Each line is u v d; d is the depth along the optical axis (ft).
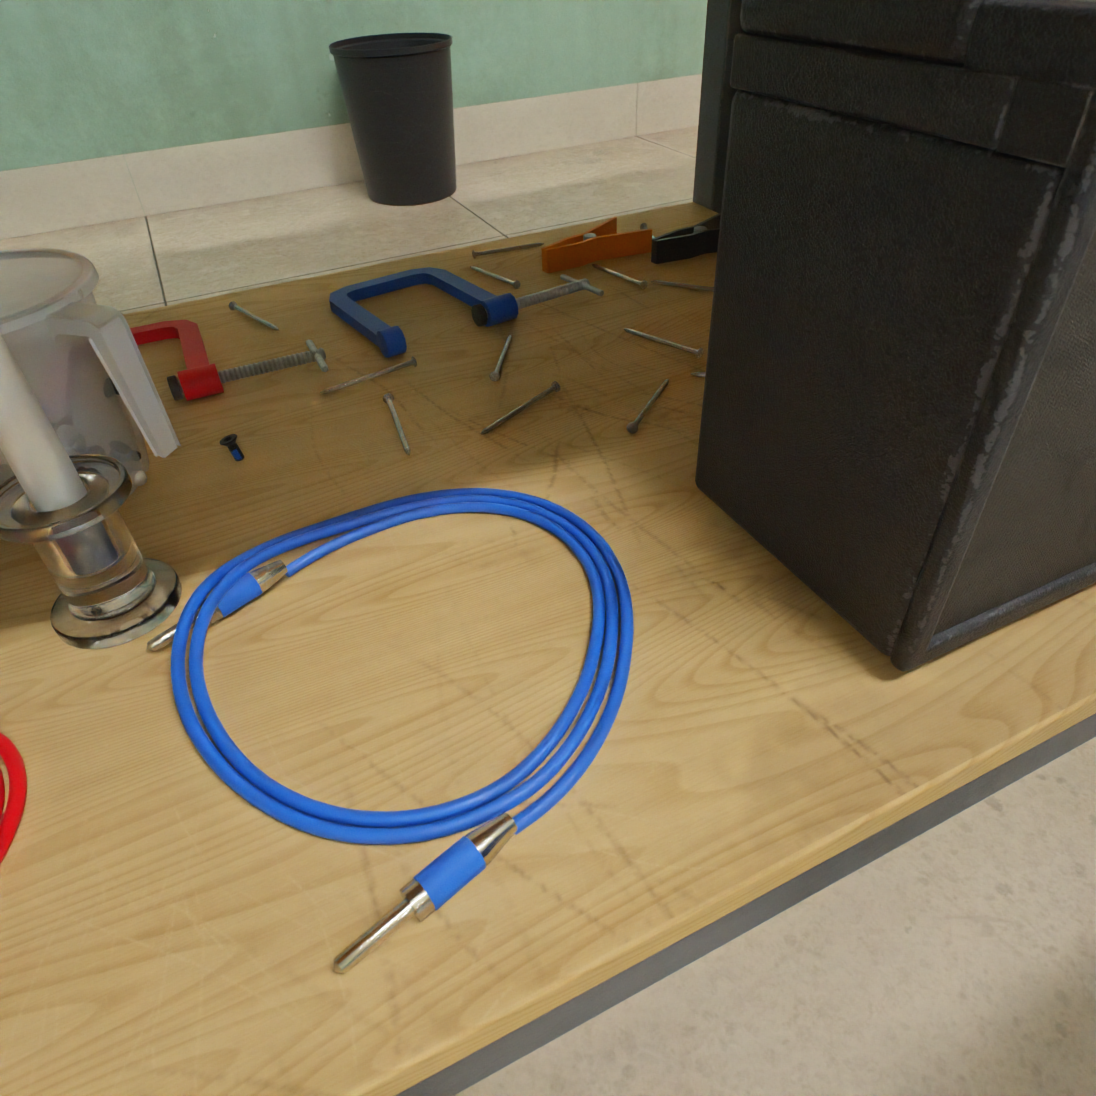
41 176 4.961
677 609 1.231
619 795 0.978
